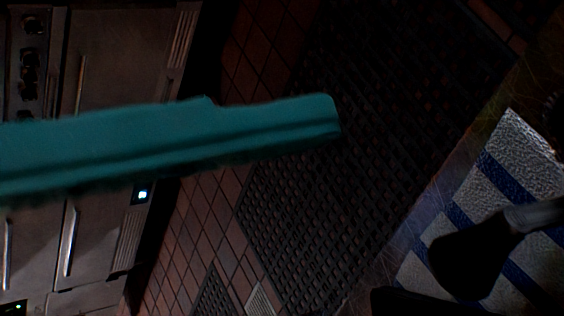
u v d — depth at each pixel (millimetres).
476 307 477
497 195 446
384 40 1858
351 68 1999
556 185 406
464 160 468
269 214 2546
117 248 3434
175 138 138
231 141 146
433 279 510
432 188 499
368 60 1927
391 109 1879
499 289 456
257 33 2446
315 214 2276
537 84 409
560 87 396
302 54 2208
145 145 134
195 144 141
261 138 150
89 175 127
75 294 3580
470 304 481
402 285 542
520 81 419
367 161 1994
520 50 1486
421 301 500
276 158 2445
